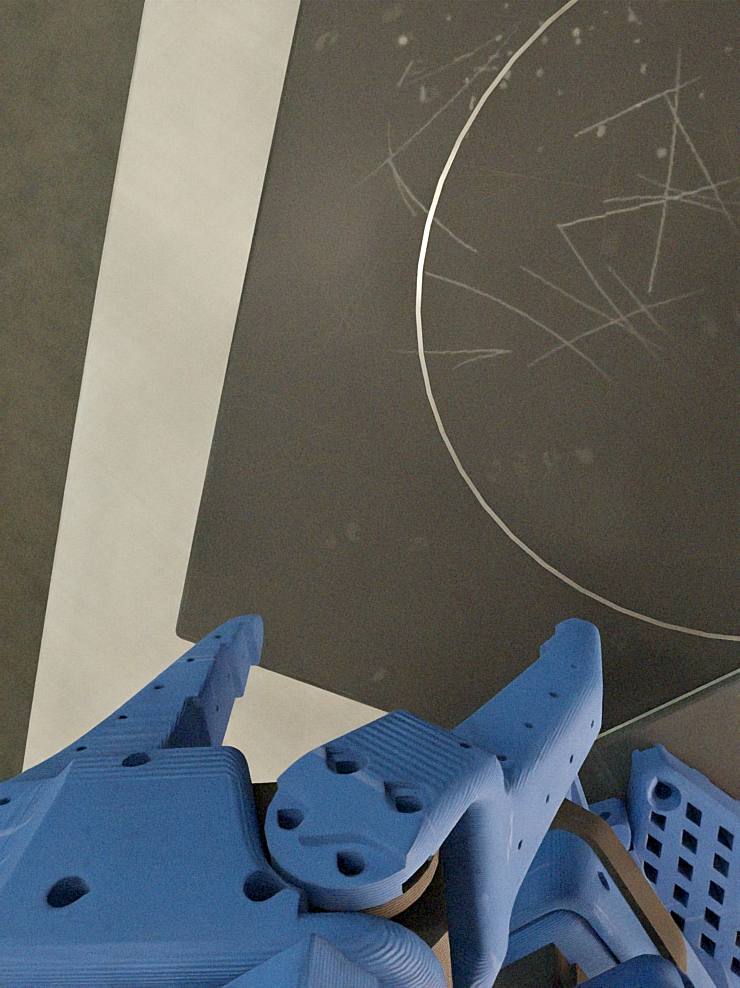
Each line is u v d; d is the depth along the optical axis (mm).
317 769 84
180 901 68
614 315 238
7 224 1322
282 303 269
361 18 248
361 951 62
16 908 69
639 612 247
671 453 238
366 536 271
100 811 81
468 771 84
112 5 1210
